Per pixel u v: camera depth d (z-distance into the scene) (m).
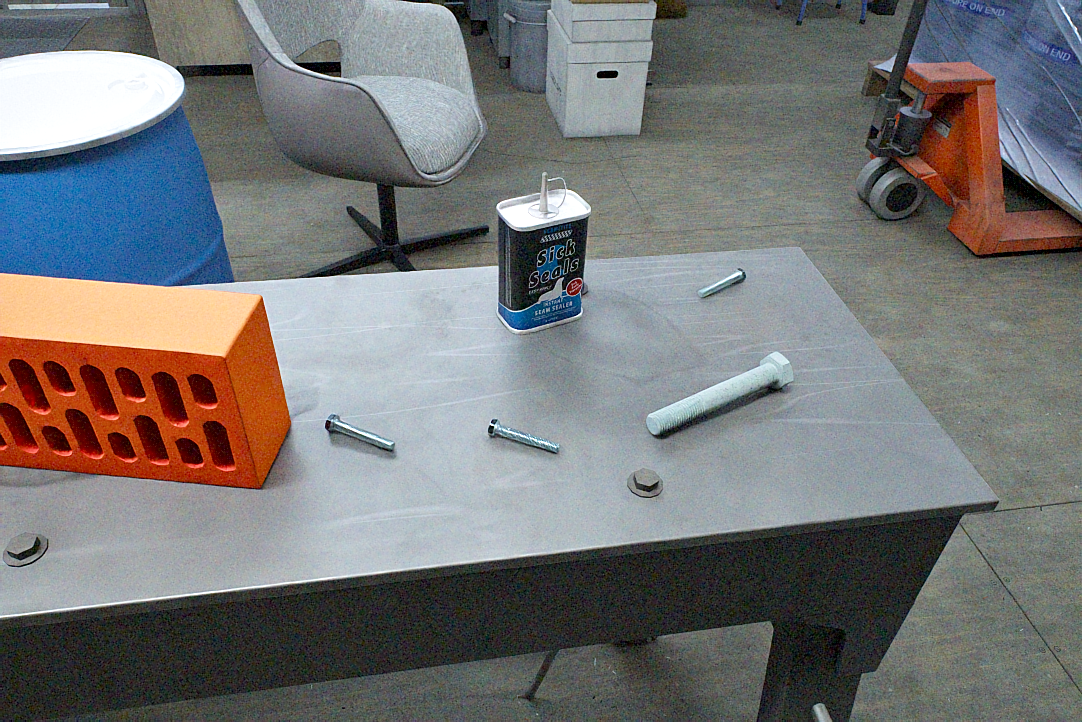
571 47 2.891
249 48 1.811
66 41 3.762
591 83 2.993
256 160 2.882
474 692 1.364
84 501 0.547
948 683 1.405
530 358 0.682
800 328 0.727
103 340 0.490
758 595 0.624
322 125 1.814
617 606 0.601
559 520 0.548
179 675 0.563
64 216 1.294
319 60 3.424
